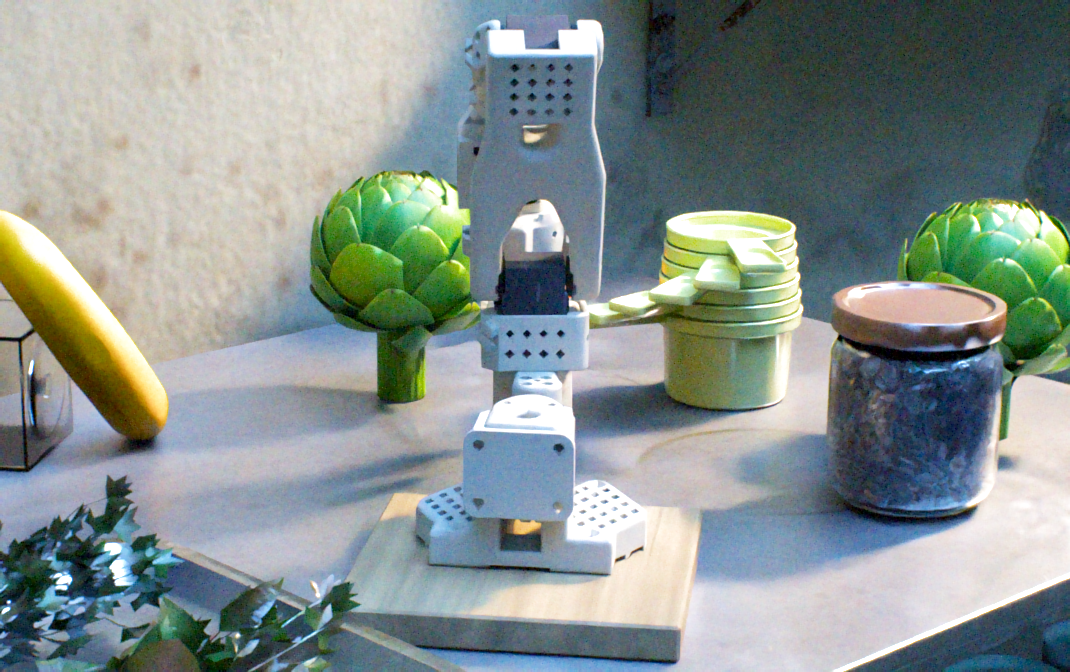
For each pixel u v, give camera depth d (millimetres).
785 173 1934
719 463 1336
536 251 1277
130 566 1148
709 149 1867
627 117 1798
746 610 1128
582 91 1109
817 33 1927
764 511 1260
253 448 1356
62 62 1456
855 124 1982
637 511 1157
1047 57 2147
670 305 1385
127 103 1493
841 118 1968
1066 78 2174
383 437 1377
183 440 1369
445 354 1544
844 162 1982
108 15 1471
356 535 1222
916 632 1103
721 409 1429
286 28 1565
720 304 1407
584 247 1159
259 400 1445
